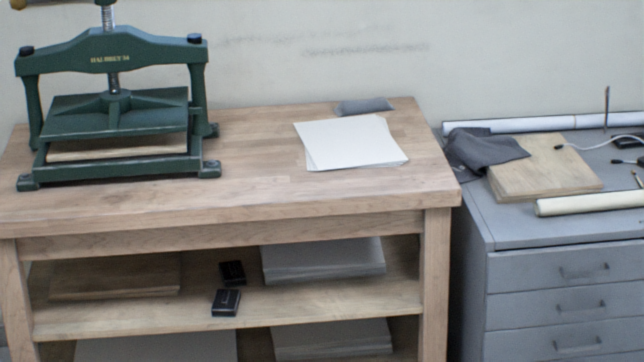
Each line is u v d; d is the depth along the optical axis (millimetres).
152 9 2788
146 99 2544
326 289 2655
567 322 2480
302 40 2868
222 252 2841
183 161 2469
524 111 3024
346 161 2551
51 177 2450
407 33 2891
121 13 2783
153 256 2780
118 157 2473
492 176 2648
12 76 2820
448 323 2890
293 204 2386
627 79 3017
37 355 2536
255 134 2736
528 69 2972
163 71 2862
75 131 2439
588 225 2447
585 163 2674
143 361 2738
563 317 2472
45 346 2857
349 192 2413
